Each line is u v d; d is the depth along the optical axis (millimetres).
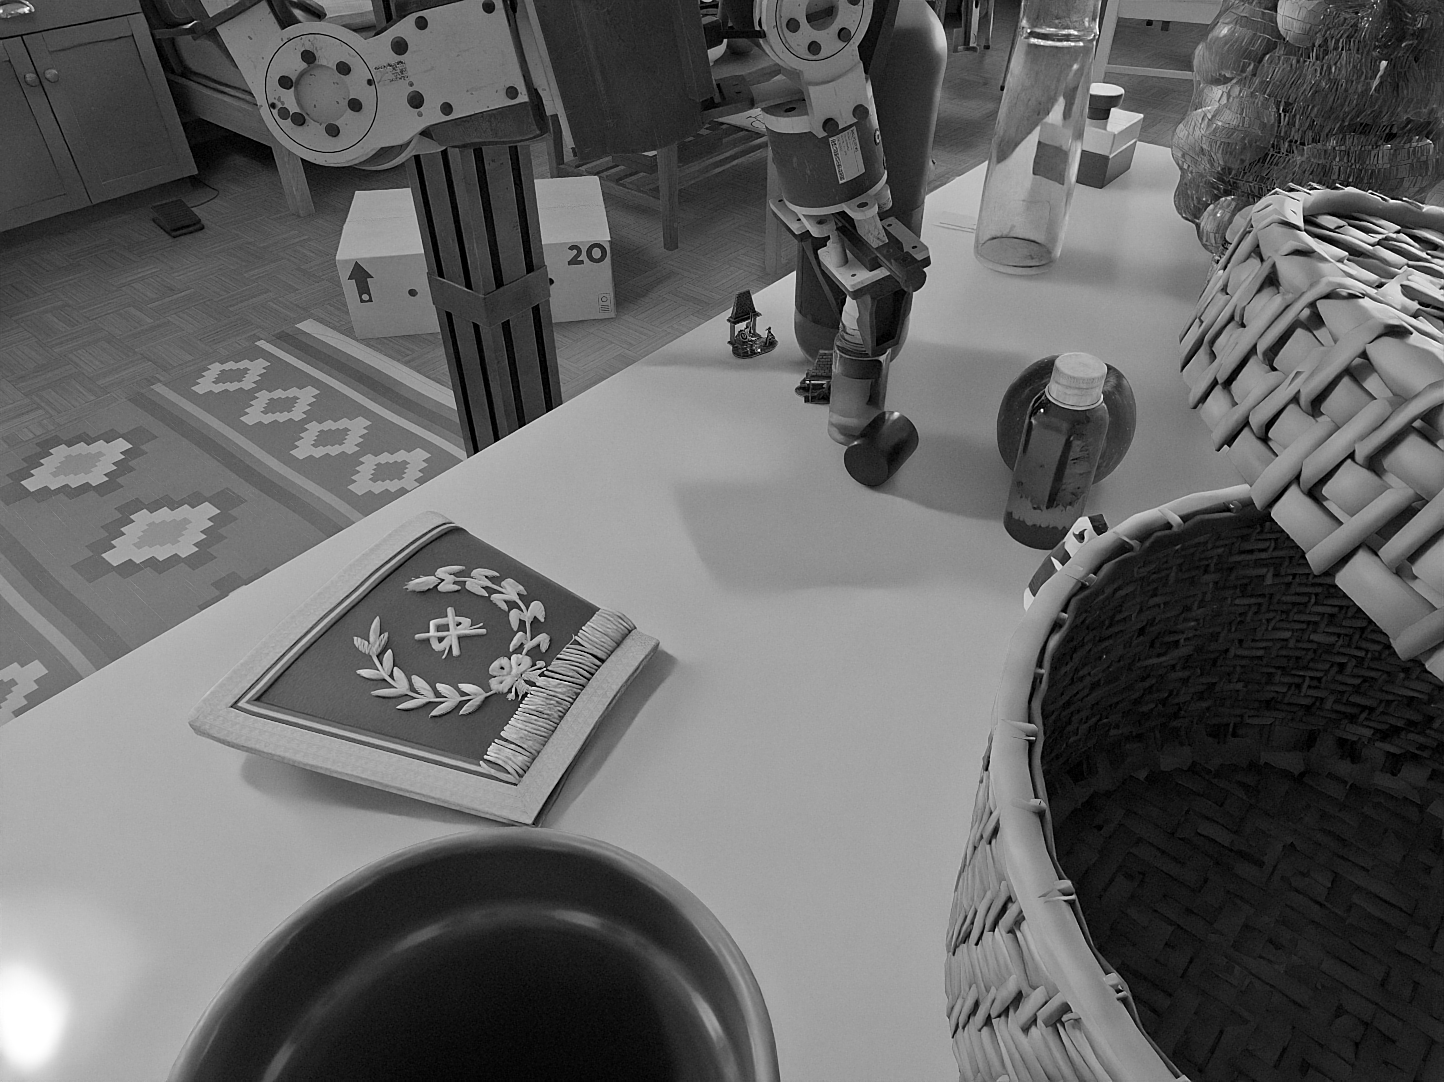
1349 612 395
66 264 2615
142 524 1779
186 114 3272
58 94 2594
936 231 893
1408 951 373
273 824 427
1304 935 379
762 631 513
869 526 577
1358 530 155
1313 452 164
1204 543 373
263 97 436
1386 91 700
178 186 2958
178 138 2858
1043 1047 249
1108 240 875
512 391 774
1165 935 379
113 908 398
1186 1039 349
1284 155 748
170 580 1665
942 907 396
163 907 398
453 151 639
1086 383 496
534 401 785
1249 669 419
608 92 460
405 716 445
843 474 616
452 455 1929
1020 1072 266
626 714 472
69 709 477
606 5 433
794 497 598
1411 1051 346
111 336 2317
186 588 1650
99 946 386
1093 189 965
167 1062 353
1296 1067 342
